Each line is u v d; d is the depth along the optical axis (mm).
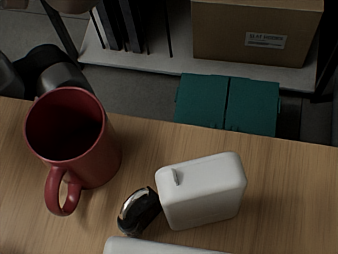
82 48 1558
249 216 474
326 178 484
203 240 469
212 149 507
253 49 1399
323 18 1622
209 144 509
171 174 359
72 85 803
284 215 472
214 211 421
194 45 1432
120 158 500
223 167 358
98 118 497
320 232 462
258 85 1282
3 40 1696
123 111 1540
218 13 1262
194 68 1492
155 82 1574
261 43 1361
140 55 1528
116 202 492
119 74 1598
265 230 468
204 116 1258
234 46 1401
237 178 354
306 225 466
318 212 470
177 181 350
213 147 508
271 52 1398
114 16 1469
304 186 482
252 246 462
